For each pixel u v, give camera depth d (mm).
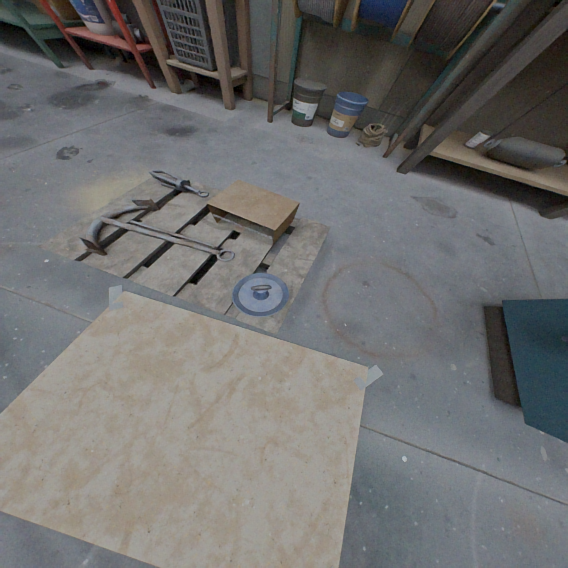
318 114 1456
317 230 704
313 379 536
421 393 558
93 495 378
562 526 449
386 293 722
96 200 768
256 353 551
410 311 695
